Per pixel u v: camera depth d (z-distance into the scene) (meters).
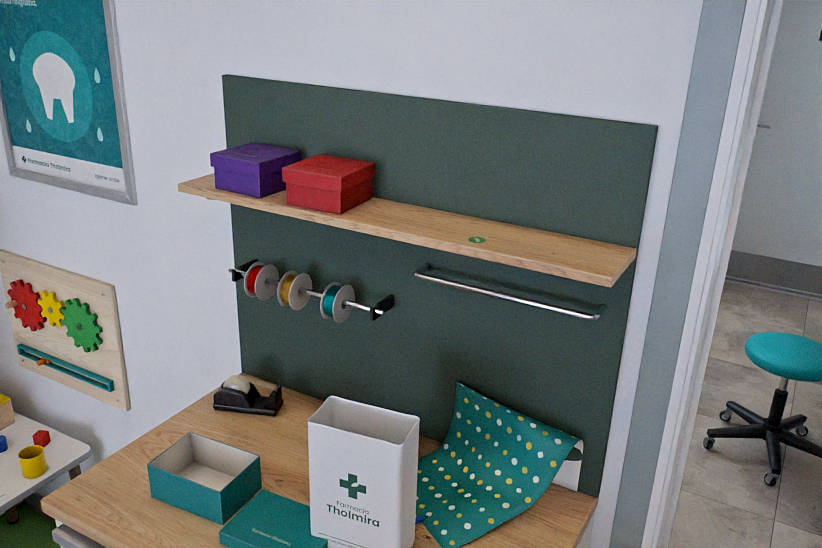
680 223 1.186
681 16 1.099
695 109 1.120
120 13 1.671
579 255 1.186
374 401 1.636
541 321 1.360
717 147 1.122
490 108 1.275
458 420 1.511
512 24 1.230
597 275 1.116
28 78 1.902
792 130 4.405
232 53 1.547
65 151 1.923
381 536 1.214
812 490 2.872
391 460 1.147
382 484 1.174
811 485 2.900
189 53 1.606
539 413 1.428
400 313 1.519
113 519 1.336
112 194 1.872
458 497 1.395
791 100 4.357
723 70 1.084
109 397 2.168
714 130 1.116
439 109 1.324
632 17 1.134
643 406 1.324
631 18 1.135
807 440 2.985
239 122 1.570
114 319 2.034
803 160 4.427
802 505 2.788
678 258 1.206
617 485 1.418
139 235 1.890
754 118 1.183
